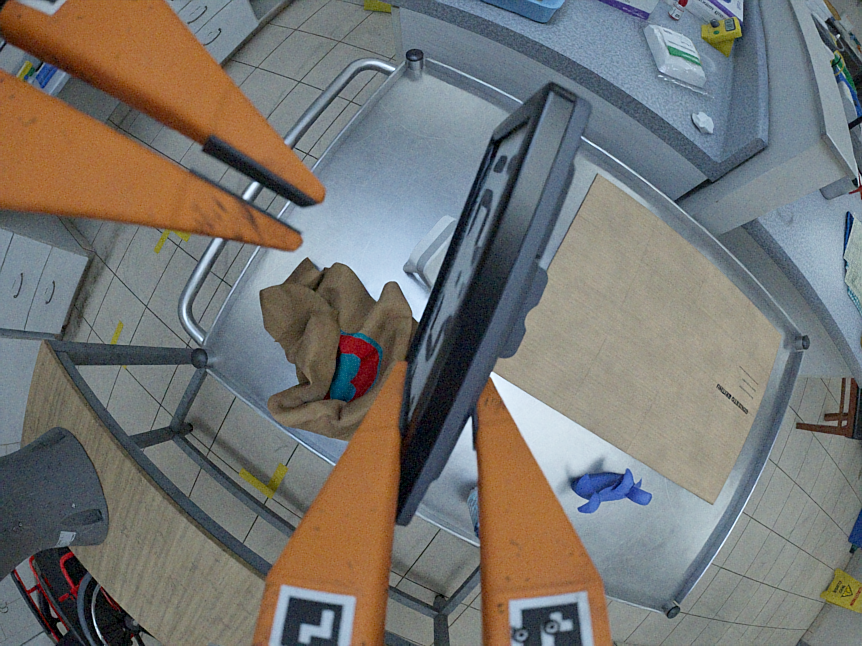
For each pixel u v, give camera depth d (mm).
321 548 73
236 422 1256
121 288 1301
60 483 348
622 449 407
